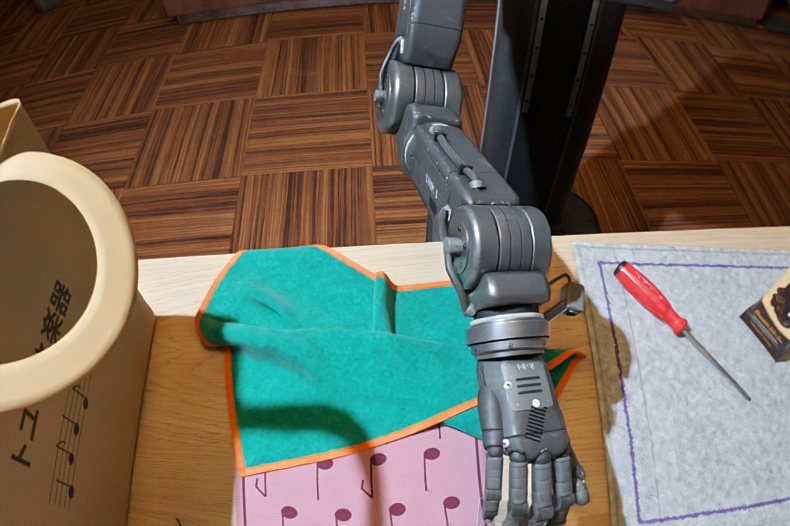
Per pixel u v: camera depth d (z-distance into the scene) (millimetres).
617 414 500
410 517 462
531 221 390
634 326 558
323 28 2316
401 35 595
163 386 554
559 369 538
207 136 1902
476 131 1830
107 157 1886
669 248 617
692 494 439
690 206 1586
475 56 2118
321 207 1656
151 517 469
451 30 568
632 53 2137
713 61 2122
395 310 590
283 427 519
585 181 1668
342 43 2224
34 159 289
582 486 347
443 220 445
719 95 1956
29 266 361
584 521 444
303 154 1804
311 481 488
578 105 928
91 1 2854
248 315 600
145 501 478
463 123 1858
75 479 386
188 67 2208
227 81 2109
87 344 250
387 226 1596
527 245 383
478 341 380
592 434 495
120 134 1963
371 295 606
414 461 494
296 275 628
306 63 2143
